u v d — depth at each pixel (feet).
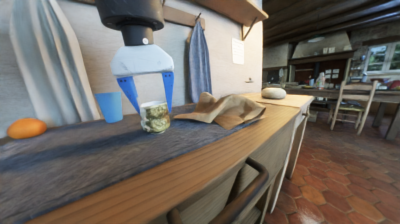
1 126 0.843
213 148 0.550
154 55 0.558
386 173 2.353
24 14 0.749
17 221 0.192
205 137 0.649
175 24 1.798
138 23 0.445
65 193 0.271
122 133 0.726
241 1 1.868
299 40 10.809
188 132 0.729
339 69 9.606
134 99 0.660
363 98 4.106
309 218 1.759
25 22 0.762
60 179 0.319
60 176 0.332
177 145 0.569
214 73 2.523
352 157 3.113
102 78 1.340
